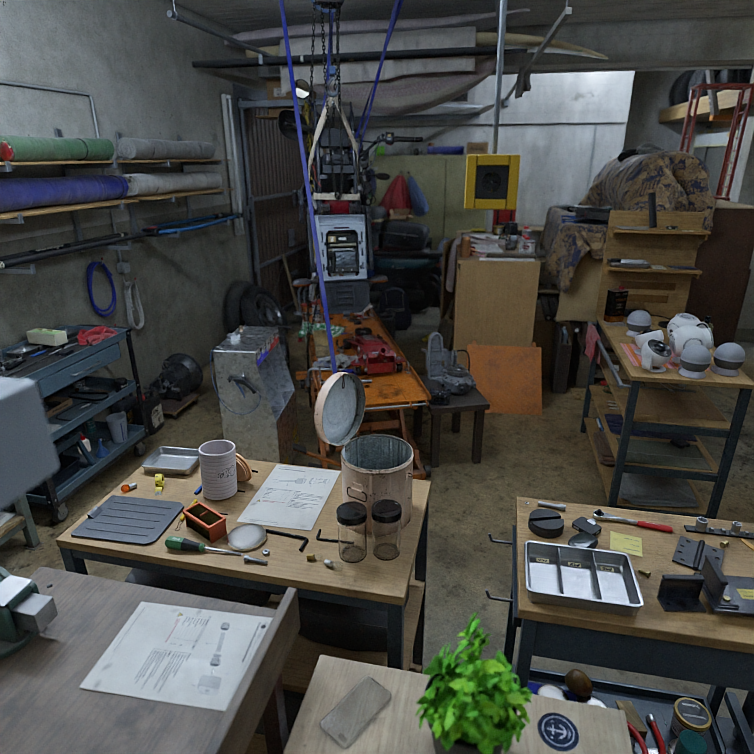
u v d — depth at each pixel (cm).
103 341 296.4
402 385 309.4
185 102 431.2
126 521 143.5
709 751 154.9
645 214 314.5
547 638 122.5
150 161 343.4
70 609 113.4
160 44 394.1
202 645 104.8
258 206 578.5
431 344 345.0
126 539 136.6
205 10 426.8
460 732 82.7
